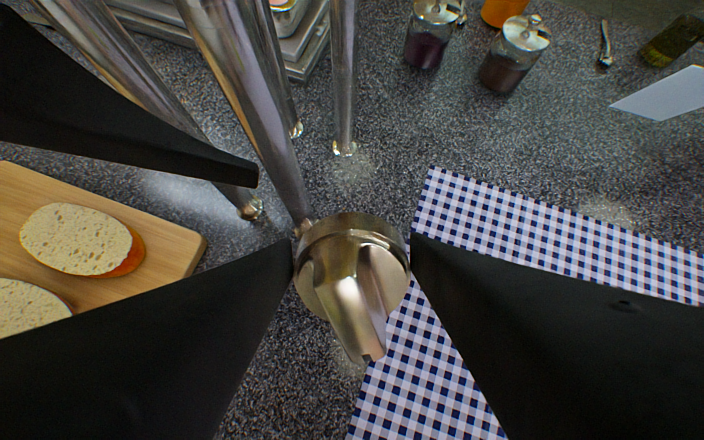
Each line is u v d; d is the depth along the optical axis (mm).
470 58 537
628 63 548
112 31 155
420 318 378
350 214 102
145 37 524
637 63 548
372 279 96
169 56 511
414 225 421
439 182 446
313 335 367
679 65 551
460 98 504
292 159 218
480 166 460
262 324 68
